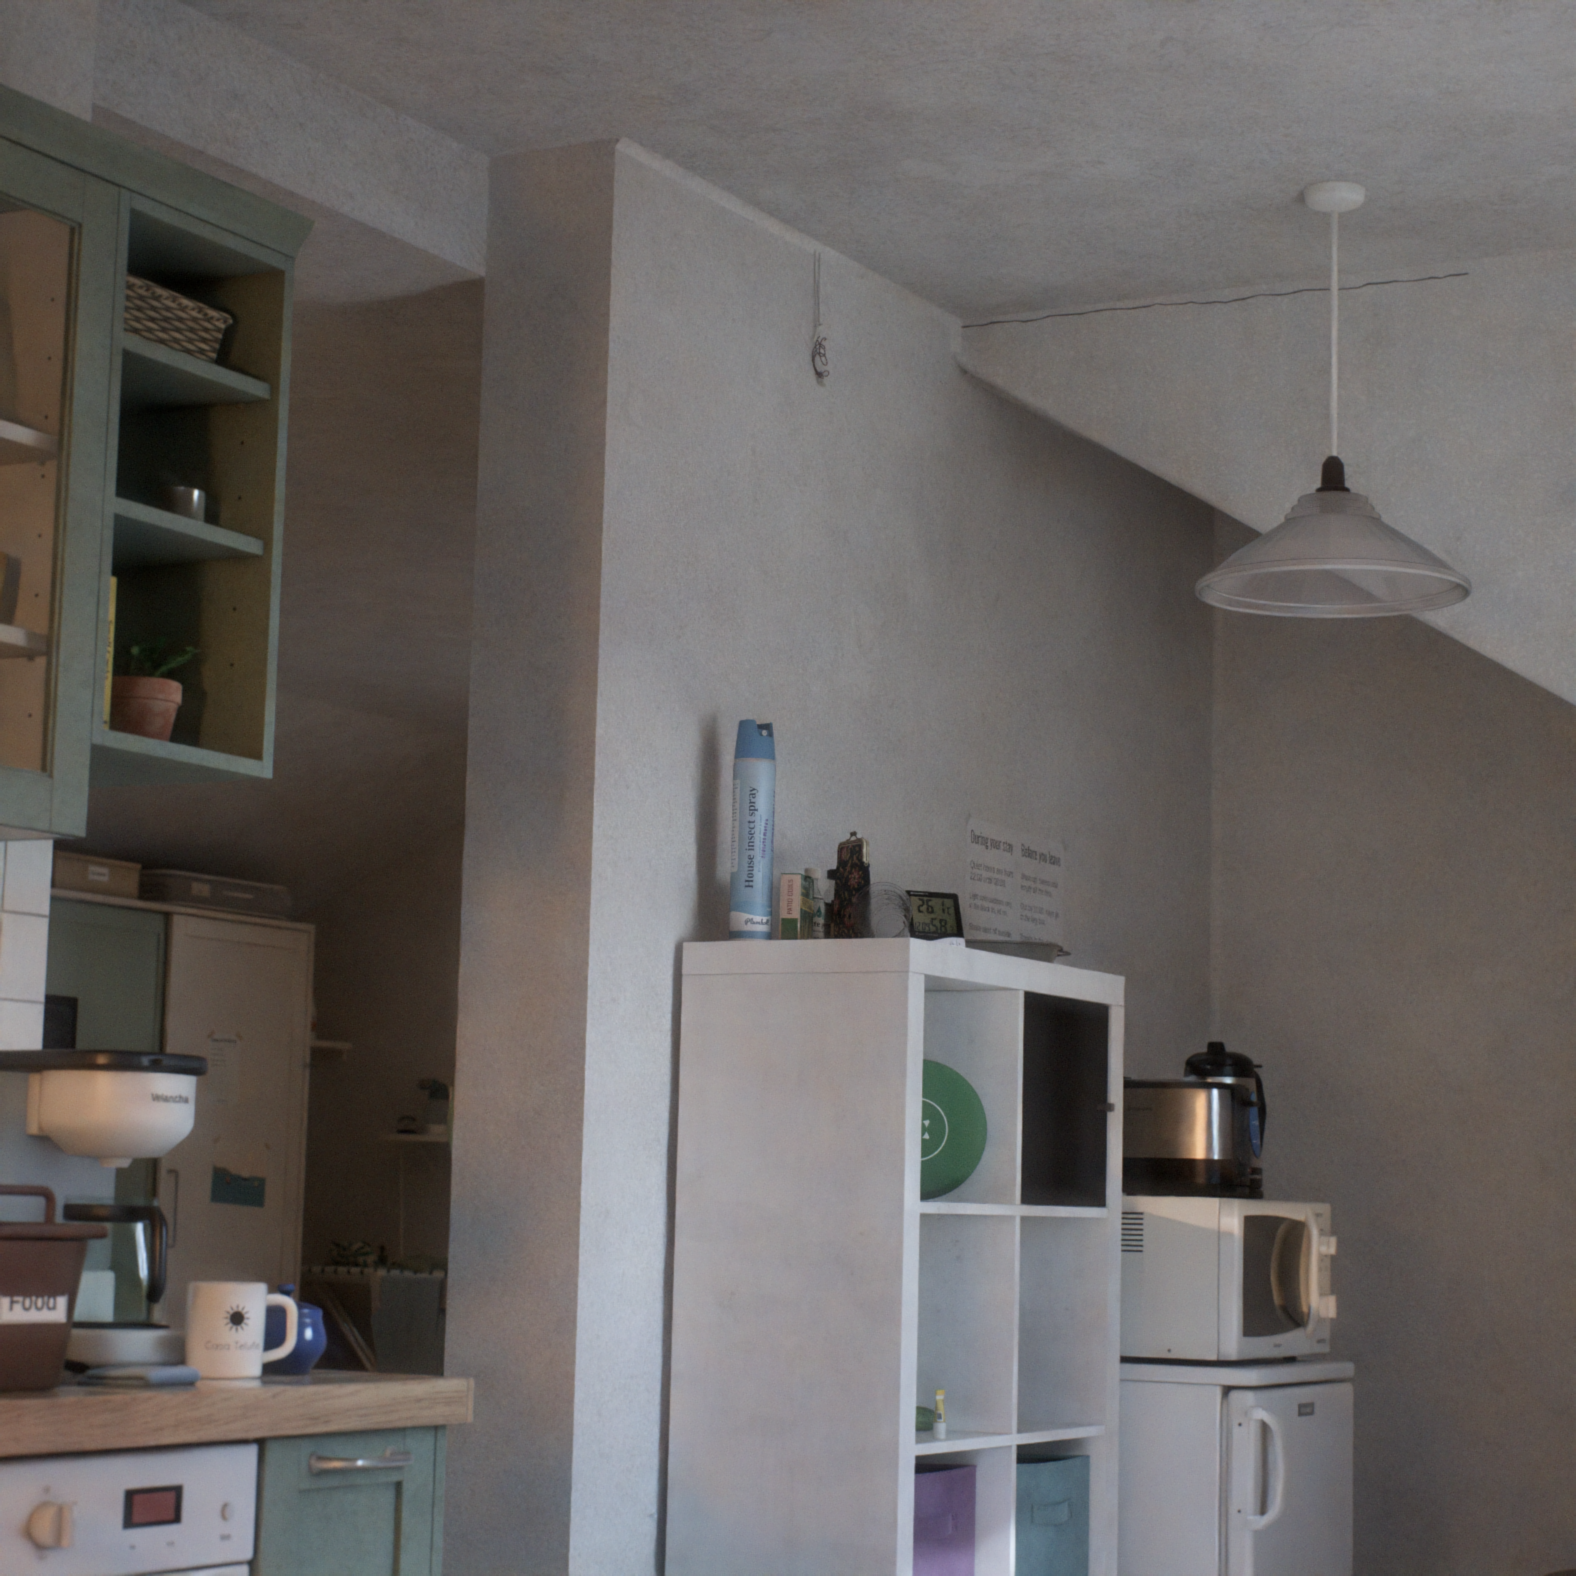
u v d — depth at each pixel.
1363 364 5.725
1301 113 4.932
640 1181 5.066
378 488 6.773
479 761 5.104
